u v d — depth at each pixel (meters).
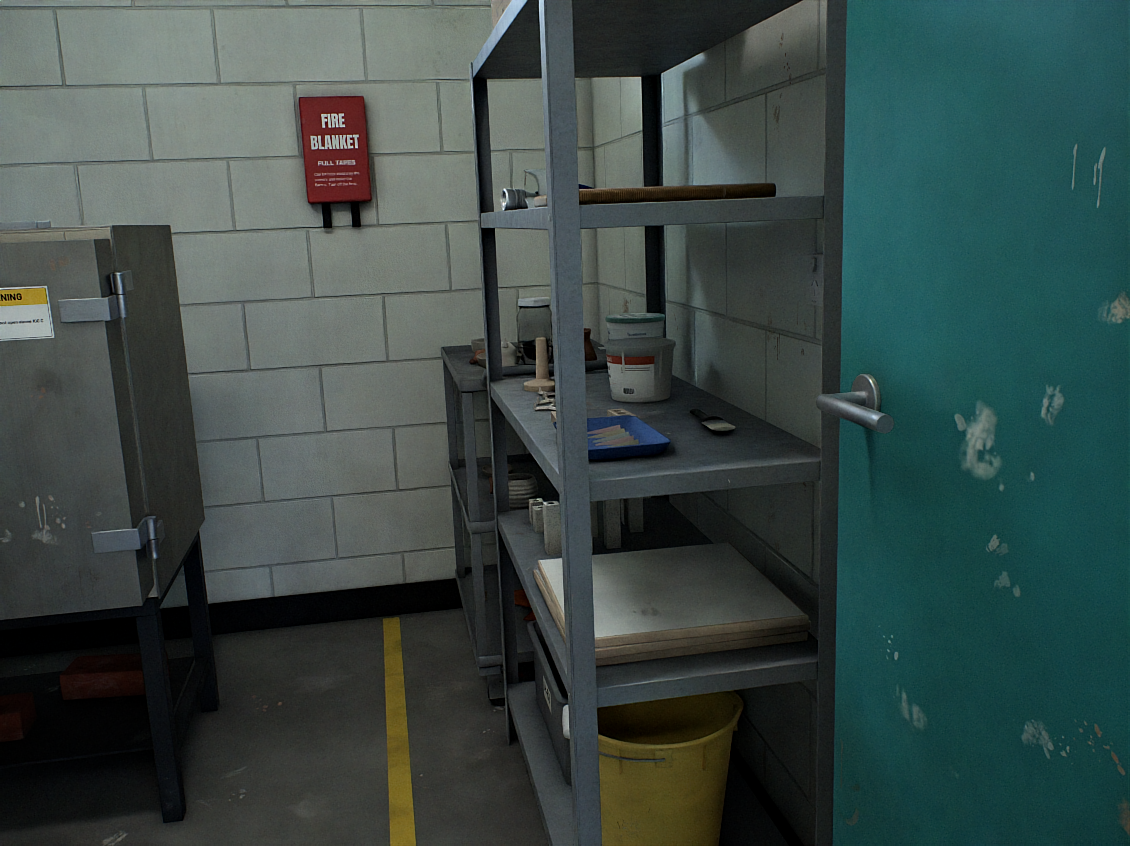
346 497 3.038
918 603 0.978
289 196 2.840
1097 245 0.709
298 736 2.411
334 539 3.056
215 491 2.961
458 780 2.193
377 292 2.938
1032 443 0.795
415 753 2.312
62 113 2.691
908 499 0.980
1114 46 0.679
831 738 1.474
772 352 1.734
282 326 2.906
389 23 2.801
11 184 2.702
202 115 2.757
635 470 1.373
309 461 2.996
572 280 1.270
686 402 1.846
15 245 1.695
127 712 2.236
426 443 3.052
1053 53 0.736
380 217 2.898
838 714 1.167
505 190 1.974
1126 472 0.701
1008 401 0.819
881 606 1.049
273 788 2.191
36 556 1.799
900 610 1.012
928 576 0.957
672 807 1.573
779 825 1.854
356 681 2.688
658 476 1.347
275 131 2.800
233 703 2.592
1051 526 0.781
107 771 2.288
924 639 0.973
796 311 1.621
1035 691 0.817
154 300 2.131
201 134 2.766
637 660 1.468
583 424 1.310
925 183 0.908
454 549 3.134
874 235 1.001
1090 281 0.719
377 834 2.011
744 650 1.491
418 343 2.989
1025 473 0.806
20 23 2.632
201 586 2.488
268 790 2.184
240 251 2.844
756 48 1.701
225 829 2.049
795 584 1.712
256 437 2.953
